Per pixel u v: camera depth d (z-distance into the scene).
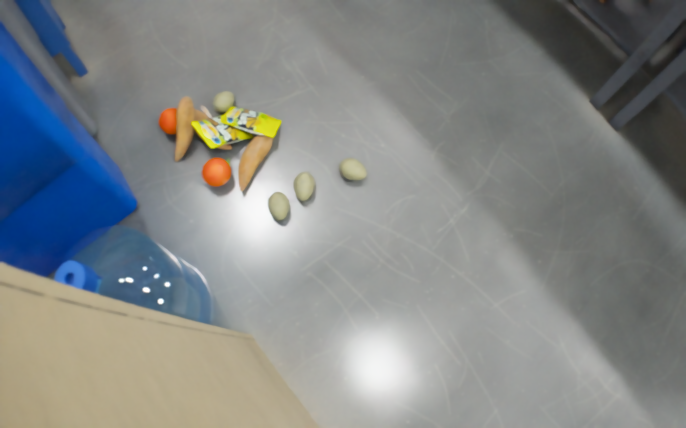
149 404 0.281
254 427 0.492
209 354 0.548
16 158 0.688
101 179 0.949
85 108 1.210
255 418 0.528
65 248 1.053
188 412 0.339
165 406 0.304
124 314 0.355
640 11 1.266
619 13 1.251
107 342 0.286
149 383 0.307
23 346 0.183
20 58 0.656
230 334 0.795
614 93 1.261
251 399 0.584
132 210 1.156
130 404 0.254
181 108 1.150
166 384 0.338
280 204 1.135
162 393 0.317
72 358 0.224
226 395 0.484
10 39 0.643
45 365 0.192
